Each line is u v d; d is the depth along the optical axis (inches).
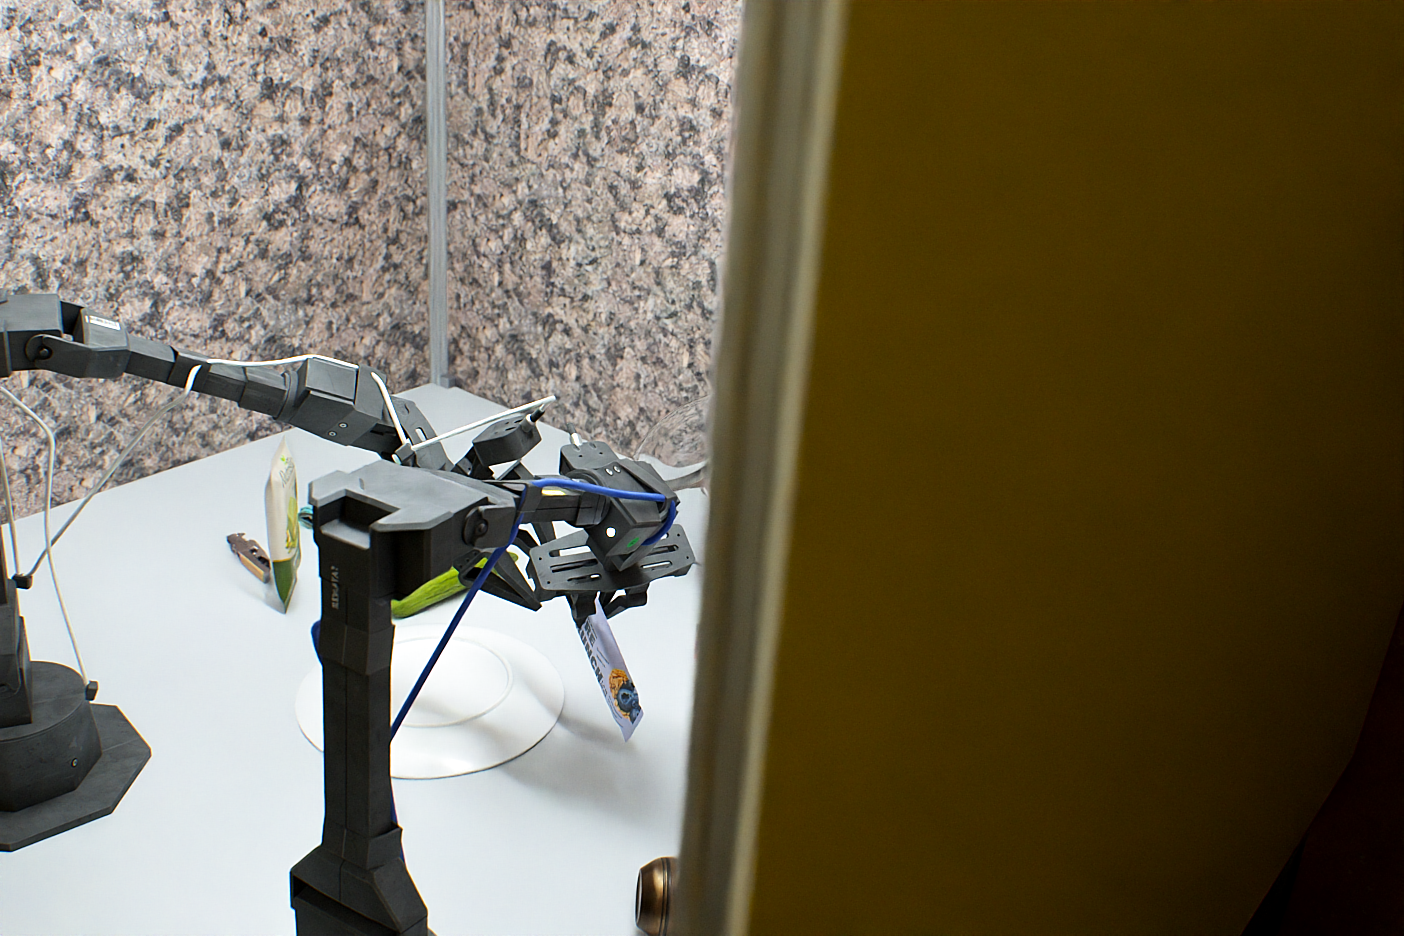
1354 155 25.88
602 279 75.59
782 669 14.03
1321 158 24.11
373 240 79.16
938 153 13.21
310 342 77.90
